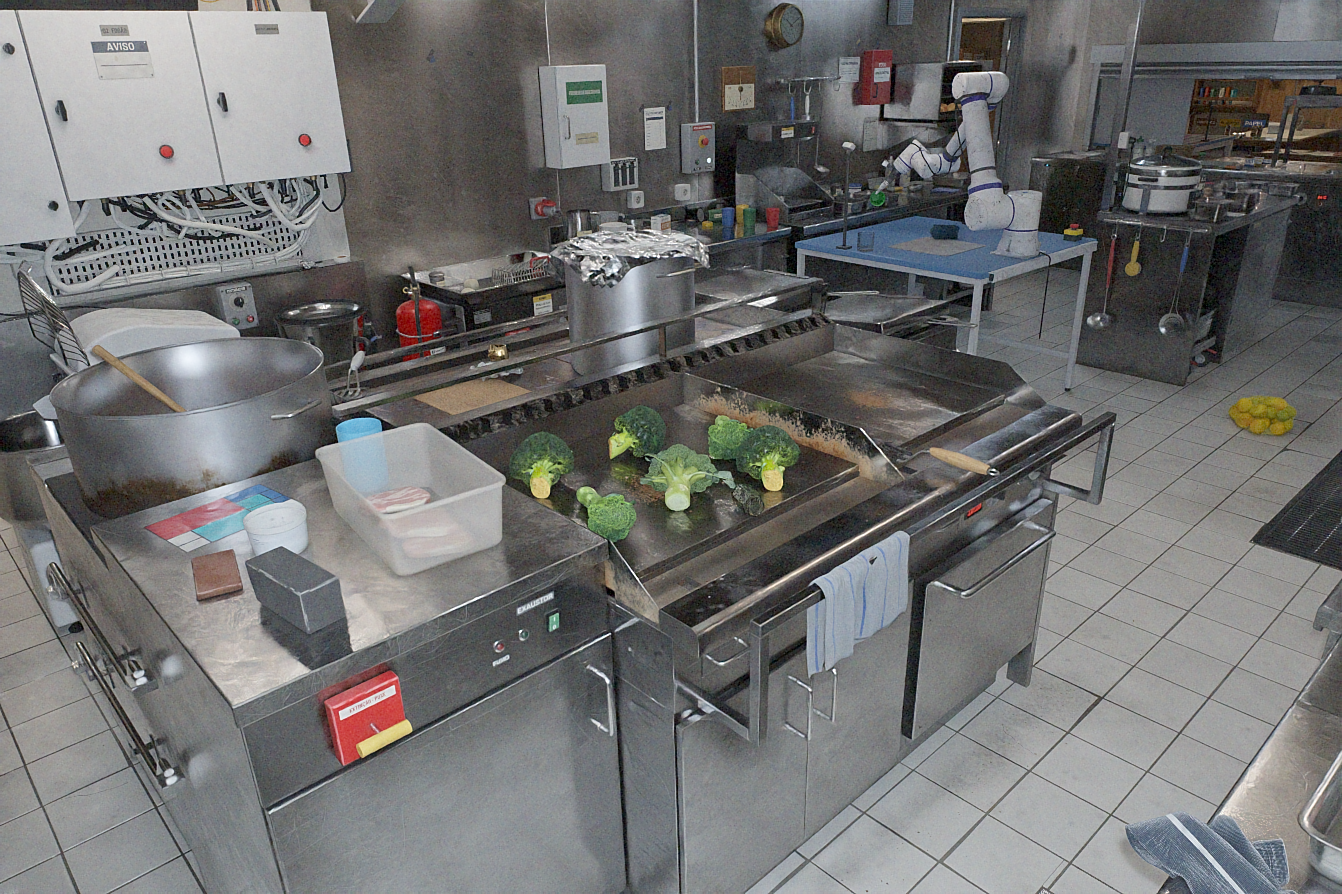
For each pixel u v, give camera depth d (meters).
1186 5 7.327
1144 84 8.228
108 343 3.053
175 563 1.654
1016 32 7.246
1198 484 4.102
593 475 2.167
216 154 3.412
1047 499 2.579
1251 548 3.584
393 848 1.556
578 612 1.714
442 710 1.558
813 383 2.717
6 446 3.239
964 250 4.692
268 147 3.526
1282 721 1.351
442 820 1.613
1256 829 1.168
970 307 6.914
